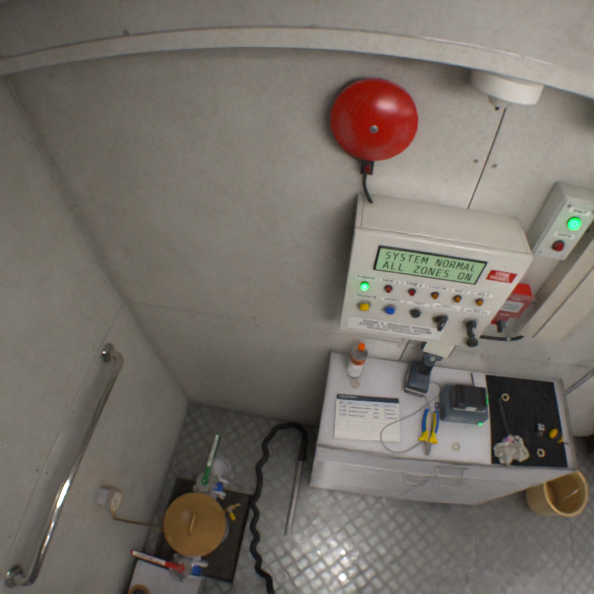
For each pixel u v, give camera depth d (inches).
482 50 12.36
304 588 58.97
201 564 56.92
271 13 13.00
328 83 22.65
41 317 34.57
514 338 39.40
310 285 40.52
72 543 40.51
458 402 41.29
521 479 44.08
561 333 35.14
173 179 31.79
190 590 53.64
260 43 14.03
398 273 28.89
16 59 15.35
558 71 12.02
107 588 48.84
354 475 53.71
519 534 62.49
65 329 38.75
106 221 37.95
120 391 52.42
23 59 15.35
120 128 27.99
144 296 49.15
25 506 32.34
